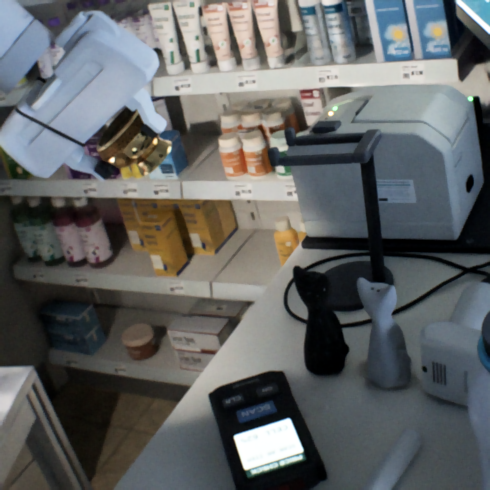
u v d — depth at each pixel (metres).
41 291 2.509
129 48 0.799
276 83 1.756
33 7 2.258
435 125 1.006
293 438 0.747
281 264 2.005
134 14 2.042
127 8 2.141
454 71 1.600
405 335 0.899
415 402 0.799
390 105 1.058
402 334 0.829
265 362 0.905
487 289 0.887
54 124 0.853
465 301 0.867
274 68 1.767
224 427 0.780
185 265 2.178
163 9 1.828
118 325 2.557
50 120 0.854
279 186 1.876
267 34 1.741
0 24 0.787
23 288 2.439
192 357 2.256
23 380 1.033
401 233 1.046
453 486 0.689
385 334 0.812
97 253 2.238
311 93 1.919
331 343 0.852
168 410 2.380
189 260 2.210
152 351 2.372
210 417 0.837
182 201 2.170
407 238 1.046
